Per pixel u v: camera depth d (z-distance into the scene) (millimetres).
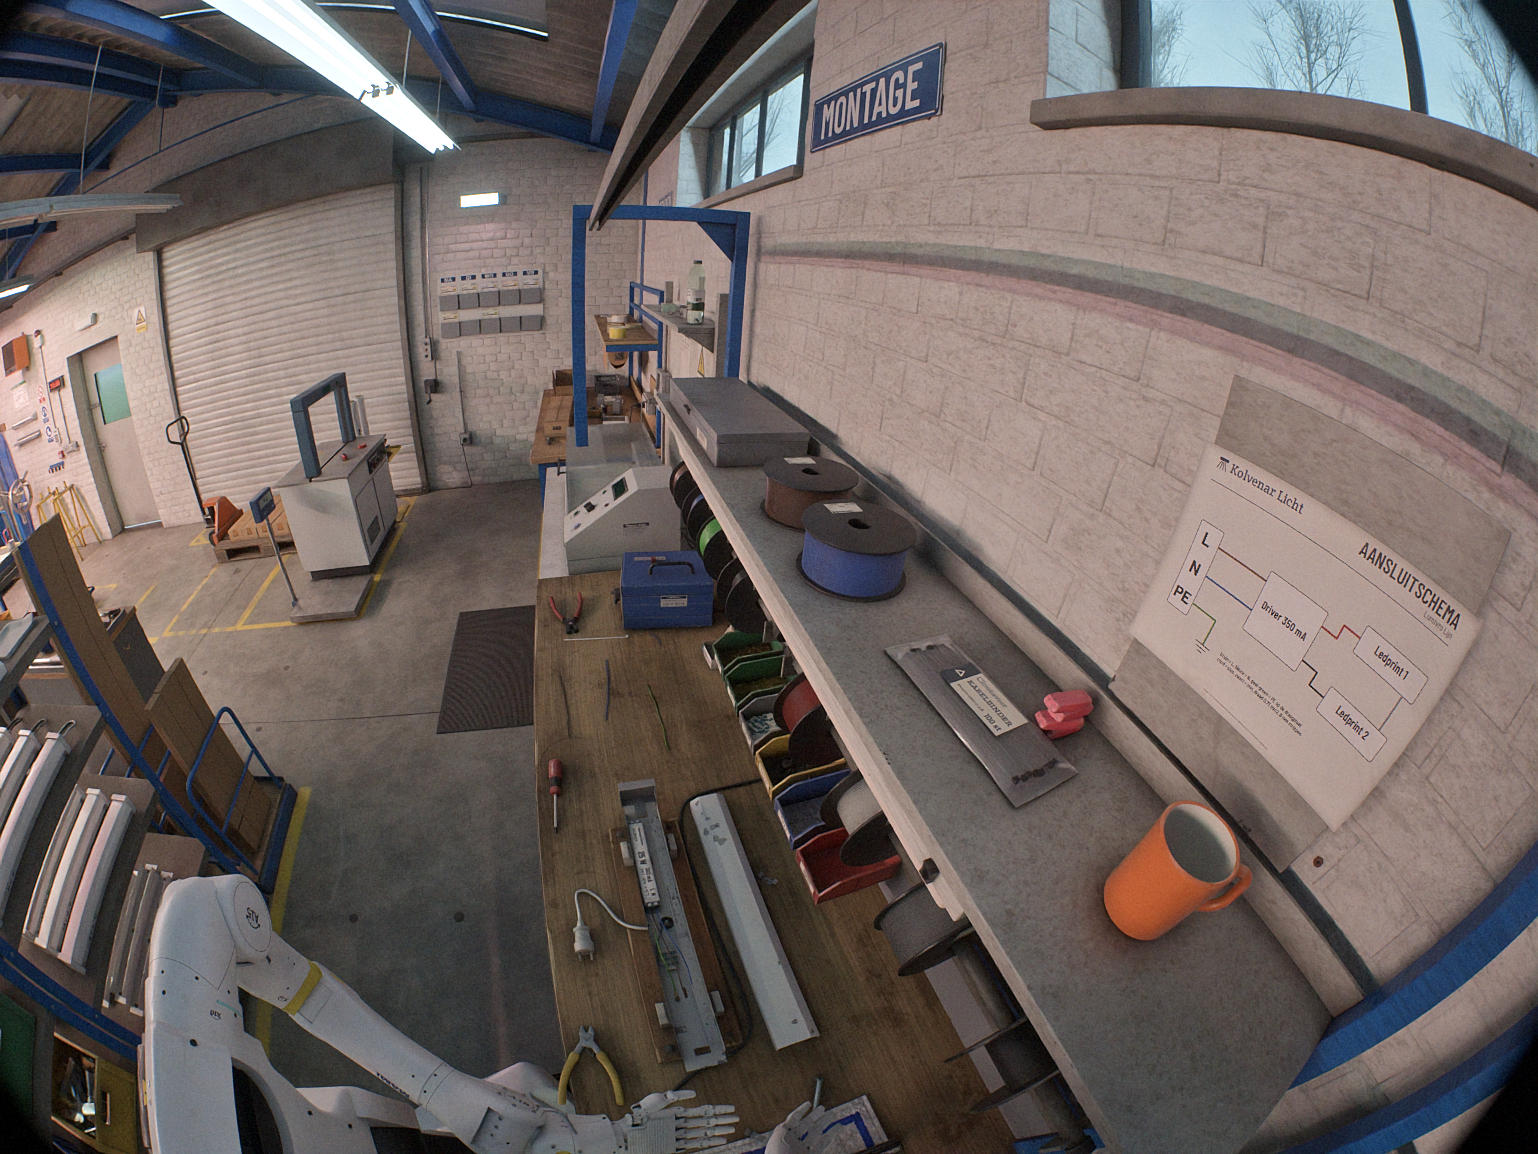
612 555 1986
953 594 726
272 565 3220
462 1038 1126
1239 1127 123
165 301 2572
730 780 1196
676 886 904
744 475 1041
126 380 2673
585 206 1238
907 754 477
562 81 2455
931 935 477
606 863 976
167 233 2127
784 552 791
